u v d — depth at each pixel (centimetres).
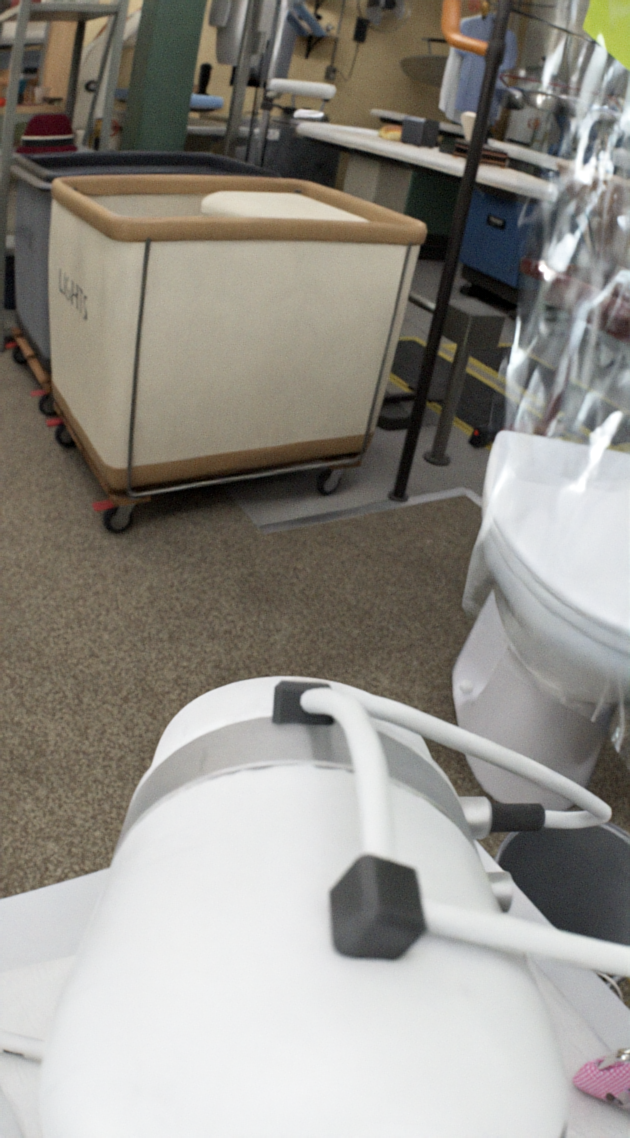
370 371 189.0
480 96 157.1
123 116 377.7
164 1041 7.3
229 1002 7.8
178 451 172.5
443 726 15.8
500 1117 6.8
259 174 213.1
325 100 260.0
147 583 167.4
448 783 15.9
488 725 133.0
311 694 14.2
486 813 18.3
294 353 173.8
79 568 167.3
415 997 8.0
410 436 205.8
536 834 98.5
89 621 153.6
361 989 8.0
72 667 141.9
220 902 9.5
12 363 255.5
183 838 11.4
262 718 15.1
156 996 7.9
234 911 9.3
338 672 154.6
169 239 140.4
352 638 164.1
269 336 167.4
